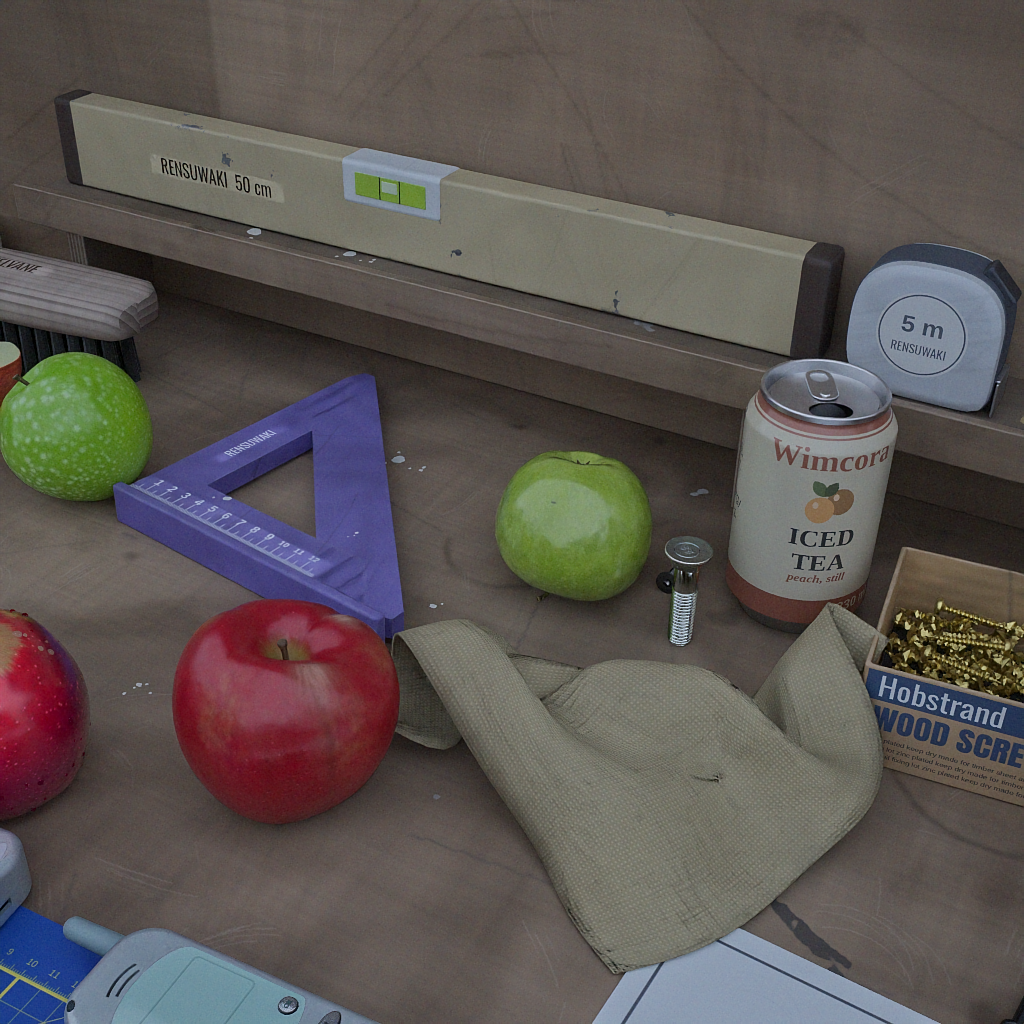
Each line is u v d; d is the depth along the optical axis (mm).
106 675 594
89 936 454
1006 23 587
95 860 506
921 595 607
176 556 670
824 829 507
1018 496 691
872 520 594
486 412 796
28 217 846
